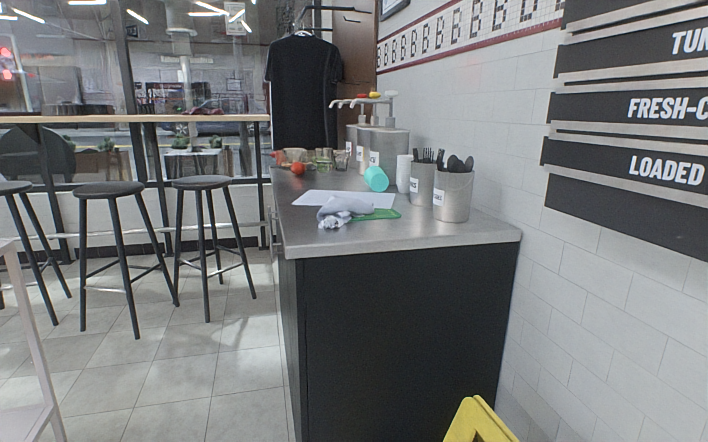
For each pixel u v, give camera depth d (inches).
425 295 35.09
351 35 88.46
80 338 78.60
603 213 25.21
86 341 77.59
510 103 36.03
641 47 21.85
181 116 102.05
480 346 38.24
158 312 88.51
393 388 37.52
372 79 74.64
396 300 34.61
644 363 24.59
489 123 39.49
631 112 22.65
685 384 22.22
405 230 34.72
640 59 21.95
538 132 32.66
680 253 20.74
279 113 95.37
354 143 68.15
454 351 37.74
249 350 74.66
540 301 33.66
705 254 19.50
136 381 66.26
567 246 30.28
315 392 35.75
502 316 37.69
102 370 69.04
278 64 92.41
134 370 69.03
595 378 28.40
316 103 96.67
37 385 65.33
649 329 24.13
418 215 39.51
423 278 34.51
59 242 114.19
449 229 34.99
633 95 22.48
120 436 55.20
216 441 54.36
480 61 40.40
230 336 79.23
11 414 33.16
